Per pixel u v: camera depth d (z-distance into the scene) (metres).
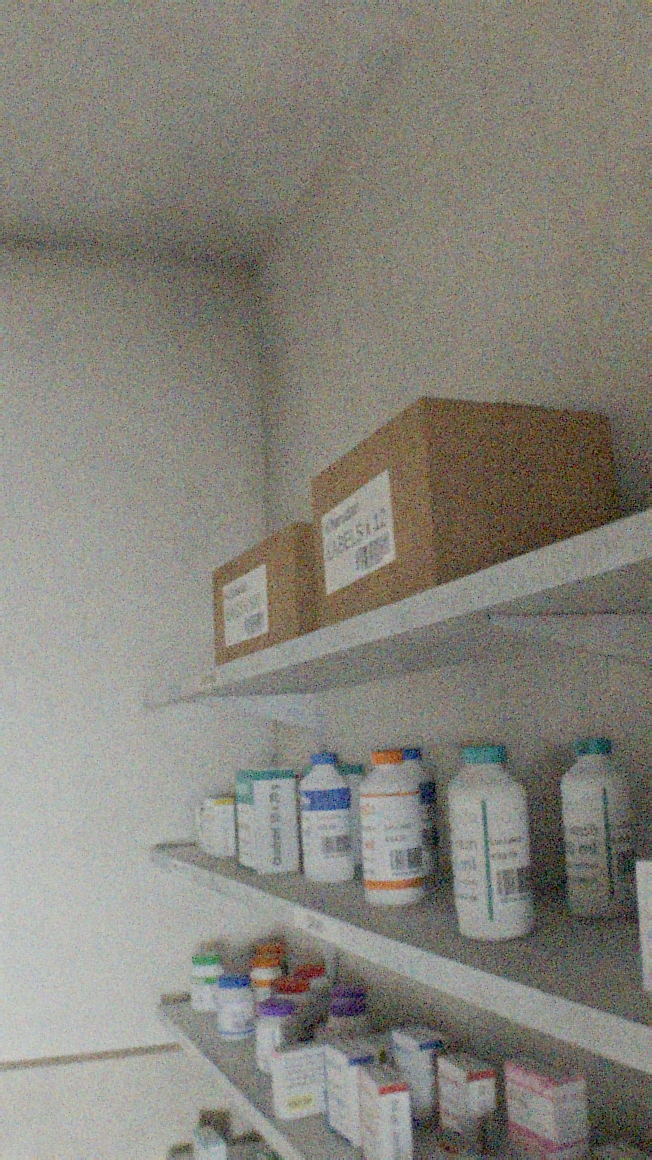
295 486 1.754
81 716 1.720
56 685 1.714
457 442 0.818
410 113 1.335
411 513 0.828
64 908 1.649
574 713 0.978
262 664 1.085
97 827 1.695
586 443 0.867
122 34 1.298
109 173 1.641
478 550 0.806
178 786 1.758
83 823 1.688
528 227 1.060
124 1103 1.620
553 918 0.815
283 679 1.276
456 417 0.822
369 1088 0.921
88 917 1.661
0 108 1.435
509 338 1.098
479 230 1.160
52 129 1.502
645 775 0.874
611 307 0.926
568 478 0.852
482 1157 0.857
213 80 1.415
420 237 1.306
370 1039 1.164
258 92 1.451
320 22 1.302
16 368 1.788
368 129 1.471
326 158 1.636
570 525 0.844
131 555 1.804
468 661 1.178
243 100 1.469
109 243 1.880
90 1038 1.623
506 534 0.819
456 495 0.808
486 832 0.749
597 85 0.938
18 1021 1.587
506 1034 1.075
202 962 1.569
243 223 1.841
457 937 0.764
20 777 1.664
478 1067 0.932
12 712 1.679
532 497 0.835
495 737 1.117
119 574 1.790
